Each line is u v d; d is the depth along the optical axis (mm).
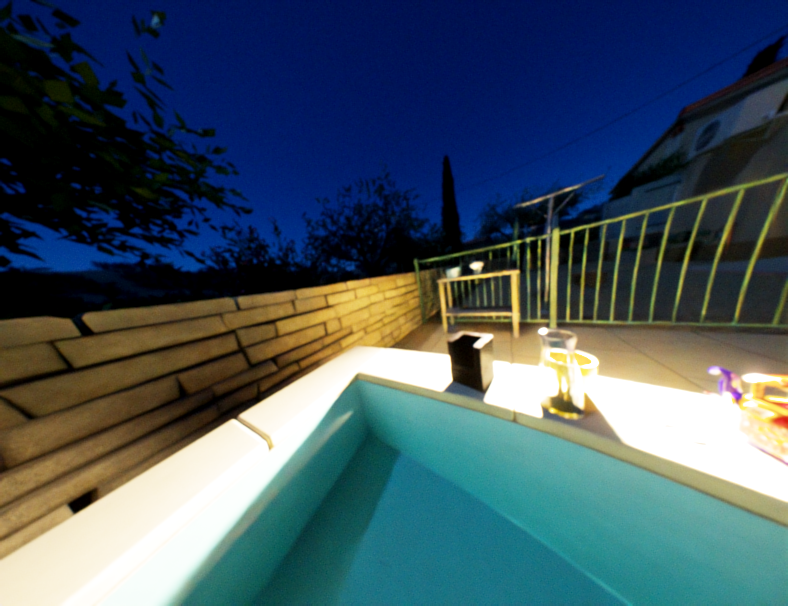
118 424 802
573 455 446
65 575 397
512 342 1933
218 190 3062
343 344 1642
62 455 736
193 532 442
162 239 2366
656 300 2628
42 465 721
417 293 3019
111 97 2028
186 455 553
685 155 5345
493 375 612
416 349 2122
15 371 687
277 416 617
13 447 694
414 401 668
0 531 703
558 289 4146
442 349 2016
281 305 1207
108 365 775
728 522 371
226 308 980
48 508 735
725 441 411
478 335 616
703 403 486
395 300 2424
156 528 411
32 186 2101
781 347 1513
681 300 2526
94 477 772
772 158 4043
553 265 2037
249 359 1077
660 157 5993
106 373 770
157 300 33968
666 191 5412
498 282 7039
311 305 1382
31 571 422
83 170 2429
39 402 710
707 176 4834
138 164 2172
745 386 1199
